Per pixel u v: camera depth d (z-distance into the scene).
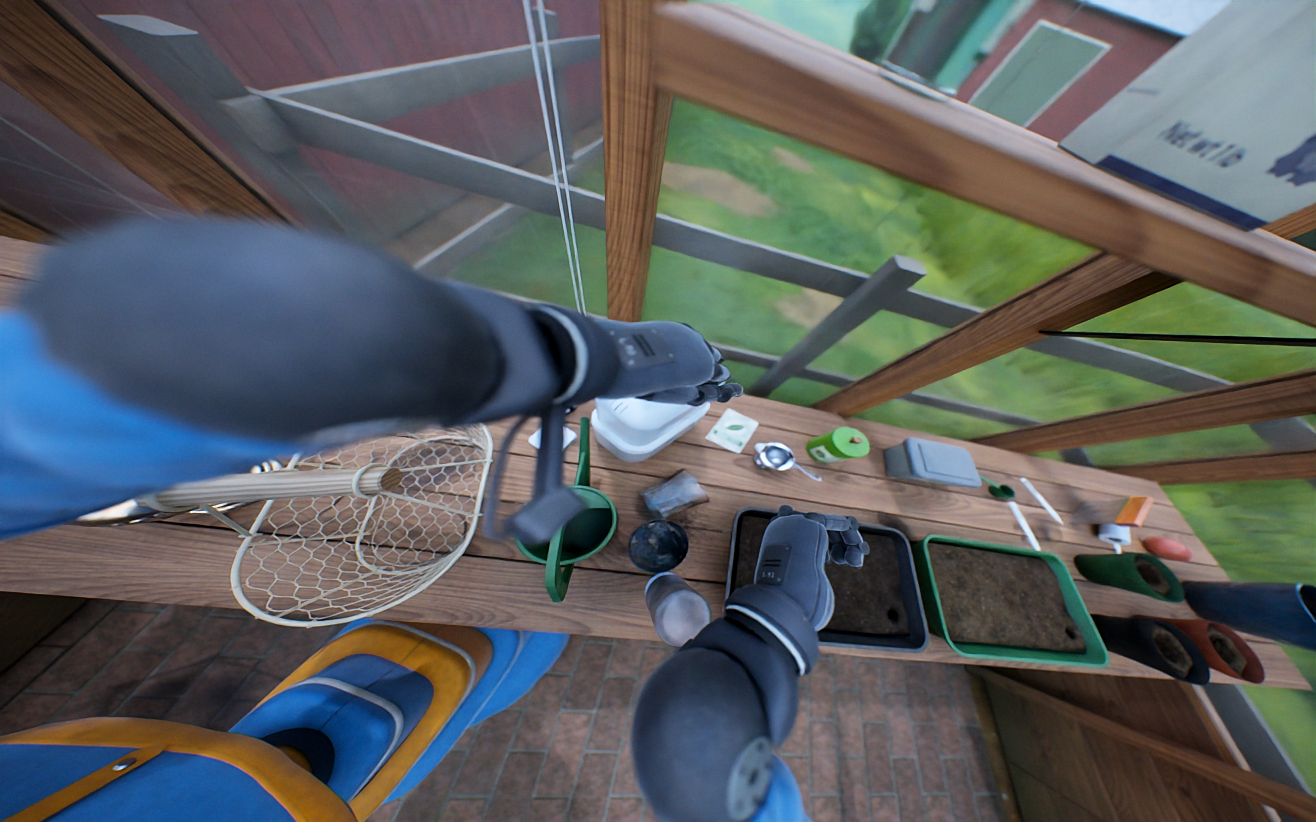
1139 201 0.118
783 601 0.192
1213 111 0.136
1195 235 0.126
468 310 0.083
